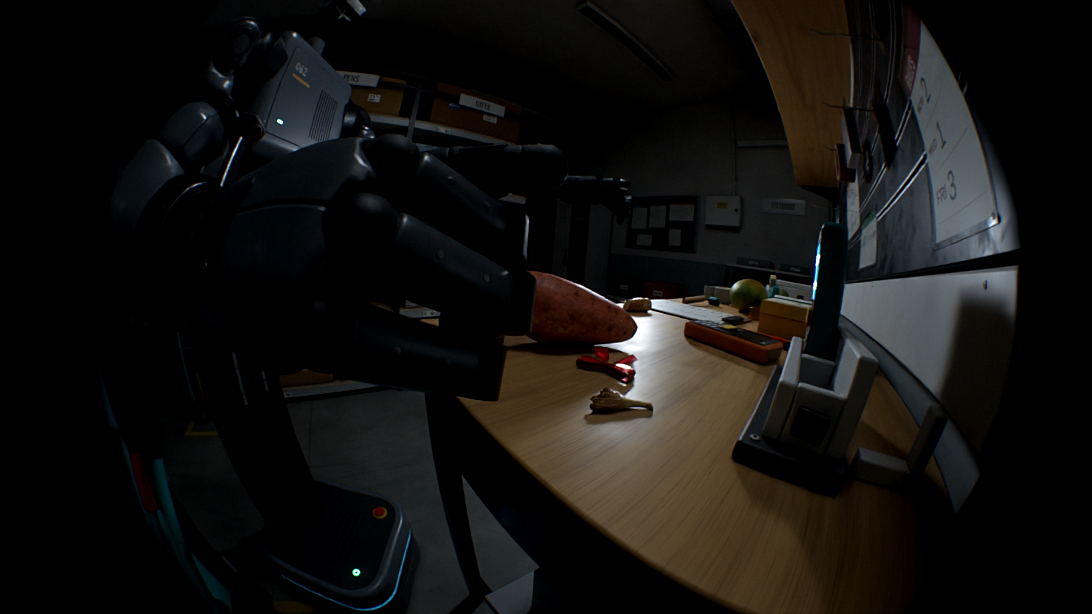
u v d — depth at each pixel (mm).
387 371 53
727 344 384
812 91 451
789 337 484
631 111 2988
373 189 52
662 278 3075
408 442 1301
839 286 169
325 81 304
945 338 66
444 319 114
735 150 2254
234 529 317
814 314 191
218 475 475
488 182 87
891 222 237
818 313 186
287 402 1286
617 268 3542
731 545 84
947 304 67
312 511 475
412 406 1662
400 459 1156
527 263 4729
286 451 447
